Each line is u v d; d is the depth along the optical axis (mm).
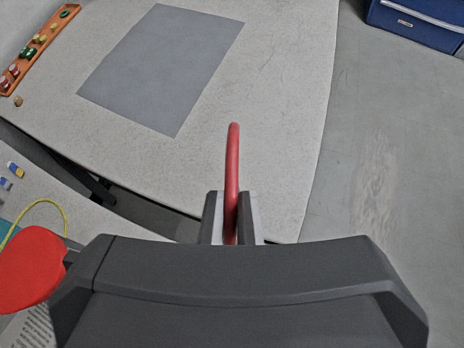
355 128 1258
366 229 969
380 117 1285
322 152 1198
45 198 341
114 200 1070
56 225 322
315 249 76
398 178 1085
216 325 53
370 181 1094
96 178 1033
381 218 988
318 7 579
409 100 1337
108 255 71
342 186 1096
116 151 393
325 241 79
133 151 393
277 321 53
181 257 74
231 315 56
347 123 1277
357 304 55
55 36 565
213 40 521
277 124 410
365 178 1105
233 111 427
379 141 1207
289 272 67
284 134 400
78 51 529
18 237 222
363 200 1047
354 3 1870
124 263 69
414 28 1552
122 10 603
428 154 1135
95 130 415
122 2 624
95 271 64
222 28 539
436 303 779
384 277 59
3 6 475
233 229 139
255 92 446
